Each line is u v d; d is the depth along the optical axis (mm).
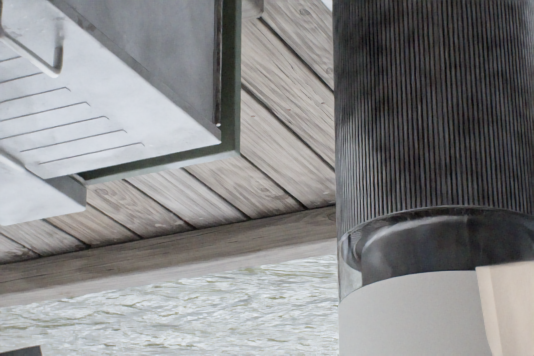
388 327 1435
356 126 1554
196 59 1904
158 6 1830
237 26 2120
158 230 3439
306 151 3021
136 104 1808
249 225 3361
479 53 1535
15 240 3500
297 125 2904
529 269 155
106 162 1972
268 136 2952
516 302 163
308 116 2866
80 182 2131
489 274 173
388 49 1553
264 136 2952
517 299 163
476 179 1479
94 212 3334
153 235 3470
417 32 1547
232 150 2035
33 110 1823
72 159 1960
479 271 184
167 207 3306
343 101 1591
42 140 1906
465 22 1547
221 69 2096
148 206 3300
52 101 1800
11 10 1592
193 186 3193
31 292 3583
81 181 2127
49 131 1878
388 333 1432
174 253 3425
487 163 1483
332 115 2862
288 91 2765
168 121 1853
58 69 1659
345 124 1576
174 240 3439
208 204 3289
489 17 1561
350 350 1474
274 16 2500
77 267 3536
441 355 1399
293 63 2660
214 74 1948
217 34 1977
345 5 1630
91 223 3397
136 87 1765
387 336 1432
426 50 1535
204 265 3402
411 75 1528
